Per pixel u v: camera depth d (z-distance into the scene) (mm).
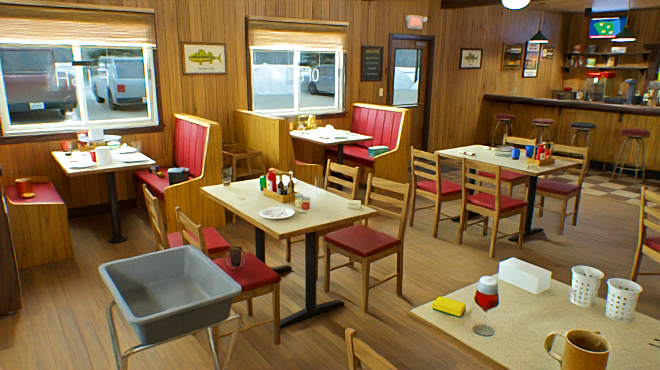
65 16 4620
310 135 6037
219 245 3239
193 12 5401
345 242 3327
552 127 8318
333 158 6831
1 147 4588
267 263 4055
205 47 5556
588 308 1896
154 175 5122
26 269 3882
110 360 2739
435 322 1780
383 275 3861
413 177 4868
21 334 2981
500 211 4146
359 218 2987
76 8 4696
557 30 9973
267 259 4136
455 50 8197
